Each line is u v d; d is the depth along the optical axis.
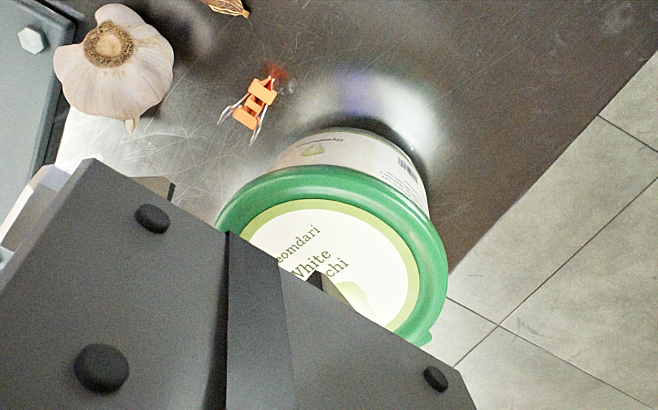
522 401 1.661
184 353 0.076
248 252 0.110
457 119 0.295
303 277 0.270
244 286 0.097
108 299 0.074
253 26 0.286
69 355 0.063
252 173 0.335
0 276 0.067
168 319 0.079
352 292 0.270
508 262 1.398
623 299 1.401
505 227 1.345
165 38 0.297
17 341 0.060
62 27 0.292
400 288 0.264
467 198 0.319
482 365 1.608
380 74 0.288
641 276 1.355
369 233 0.249
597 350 1.505
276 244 0.262
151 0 0.287
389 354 0.118
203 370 0.076
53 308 0.067
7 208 0.367
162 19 0.292
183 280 0.089
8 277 0.067
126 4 0.291
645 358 1.492
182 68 0.305
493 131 0.295
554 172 1.246
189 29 0.292
